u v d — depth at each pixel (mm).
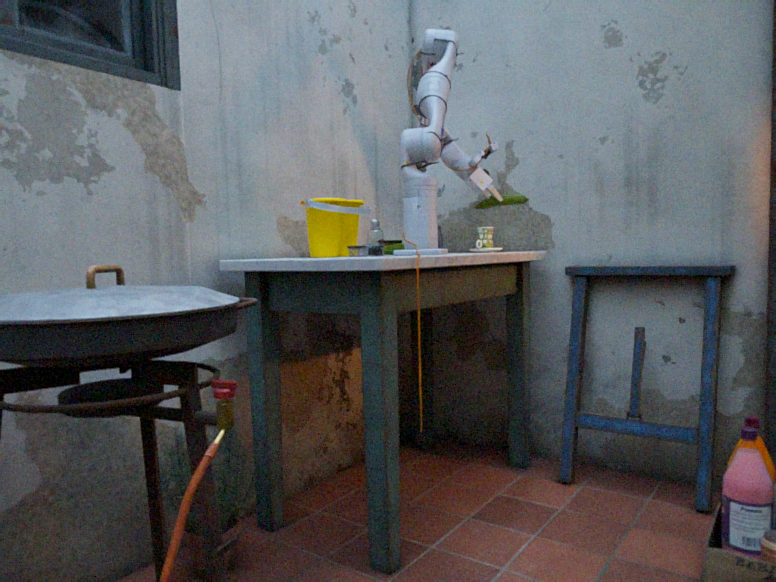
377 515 1422
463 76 2276
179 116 1535
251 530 1666
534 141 2131
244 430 1734
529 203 2159
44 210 1272
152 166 1476
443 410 2438
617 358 2017
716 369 1737
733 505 1334
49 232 1281
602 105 1985
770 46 1703
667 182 1887
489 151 2063
